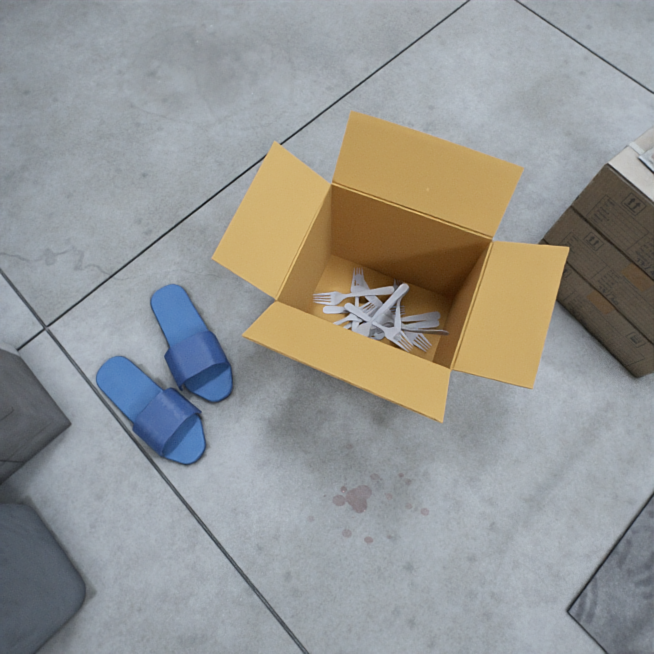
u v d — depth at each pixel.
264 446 0.864
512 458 0.864
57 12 1.205
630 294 0.796
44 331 0.928
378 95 1.133
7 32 1.179
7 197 1.026
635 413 0.895
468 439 0.874
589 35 1.207
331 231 0.897
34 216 1.012
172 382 0.900
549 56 1.183
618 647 0.765
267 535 0.816
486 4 1.238
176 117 1.103
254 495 0.836
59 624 0.731
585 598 0.786
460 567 0.804
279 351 0.589
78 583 0.765
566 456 0.867
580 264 0.848
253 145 1.080
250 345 0.926
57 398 0.886
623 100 1.140
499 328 0.658
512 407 0.895
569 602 0.790
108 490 0.835
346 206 0.799
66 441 0.861
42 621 0.648
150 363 0.911
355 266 0.976
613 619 0.778
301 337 0.625
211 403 0.888
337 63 1.164
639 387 0.911
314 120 1.107
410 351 0.919
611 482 0.853
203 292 0.960
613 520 0.833
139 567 0.796
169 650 0.758
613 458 0.867
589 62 1.178
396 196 0.735
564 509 0.837
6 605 0.591
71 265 0.975
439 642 0.768
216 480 0.843
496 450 0.868
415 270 0.908
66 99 1.116
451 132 1.101
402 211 0.749
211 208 1.024
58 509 0.823
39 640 0.700
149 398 0.872
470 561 0.808
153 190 1.037
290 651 0.760
